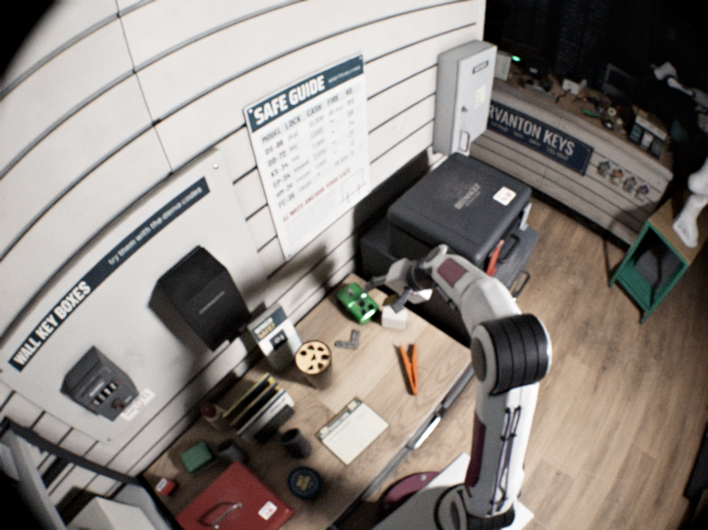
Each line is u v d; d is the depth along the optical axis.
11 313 0.385
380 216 1.218
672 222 1.654
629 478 1.423
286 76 0.638
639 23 3.173
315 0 0.569
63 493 0.585
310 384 1.013
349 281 1.214
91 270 0.491
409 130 1.080
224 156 0.635
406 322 1.118
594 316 2.059
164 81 0.455
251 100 0.611
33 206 0.367
